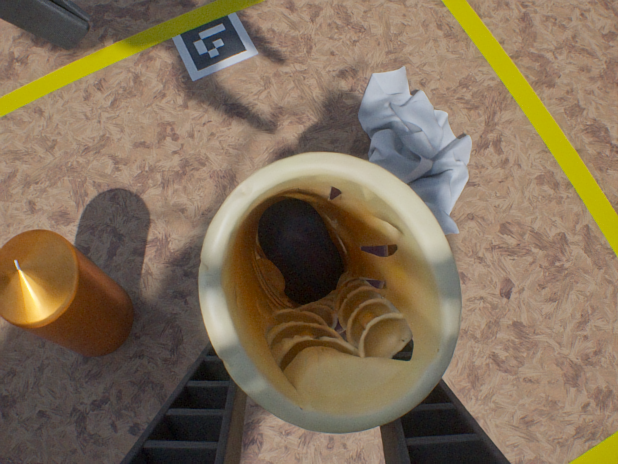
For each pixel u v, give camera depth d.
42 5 0.129
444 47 0.597
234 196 0.089
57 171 0.559
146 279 0.521
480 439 0.105
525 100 0.575
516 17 0.611
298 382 0.099
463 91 0.579
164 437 0.114
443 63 0.591
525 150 0.556
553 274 0.514
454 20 0.610
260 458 0.468
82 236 0.536
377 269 0.128
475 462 0.107
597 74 0.585
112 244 0.533
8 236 0.537
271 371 0.097
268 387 0.091
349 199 0.114
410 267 0.103
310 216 0.242
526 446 0.464
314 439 0.472
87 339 0.441
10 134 0.575
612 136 0.560
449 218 0.507
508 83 0.582
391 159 0.512
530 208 0.536
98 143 0.568
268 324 0.131
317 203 0.172
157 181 0.553
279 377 0.098
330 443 0.471
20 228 0.540
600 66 0.589
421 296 0.101
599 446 0.461
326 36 0.604
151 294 0.516
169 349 0.500
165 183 0.552
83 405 0.484
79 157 0.564
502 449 0.464
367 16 0.612
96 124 0.576
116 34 0.613
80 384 0.490
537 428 0.469
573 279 0.512
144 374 0.492
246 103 0.579
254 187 0.089
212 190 0.548
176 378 0.491
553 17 0.611
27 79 0.598
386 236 0.109
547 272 0.515
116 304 0.464
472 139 0.561
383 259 0.120
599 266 0.515
